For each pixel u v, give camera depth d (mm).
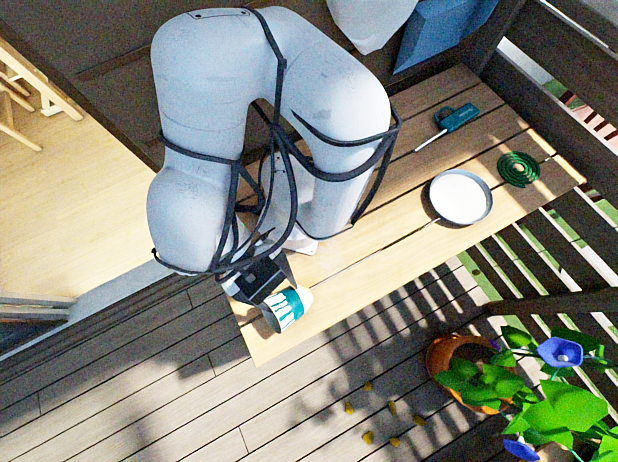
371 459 1160
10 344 1422
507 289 1182
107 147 1845
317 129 223
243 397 1274
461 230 648
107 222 1646
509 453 1134
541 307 1009
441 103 780
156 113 530
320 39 225
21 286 1543
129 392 1316
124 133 533
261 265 414
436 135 726
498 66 771
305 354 1319
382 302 1377
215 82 202
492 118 751
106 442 1250
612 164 639
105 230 1628
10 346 1378
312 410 1237
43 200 1734
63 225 1661
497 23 691
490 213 658
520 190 673
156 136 573
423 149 732
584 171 699
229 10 211
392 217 672
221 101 214
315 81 212
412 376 1255
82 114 1951
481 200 660
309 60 216
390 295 1385
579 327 936
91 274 1538
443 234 648
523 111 767
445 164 712
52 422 1294
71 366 1375
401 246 645
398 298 1378
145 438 1245
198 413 1265
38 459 1246
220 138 242
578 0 531
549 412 539
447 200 666
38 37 359
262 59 220
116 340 1404
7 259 1608
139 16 391
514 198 666
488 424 1173
